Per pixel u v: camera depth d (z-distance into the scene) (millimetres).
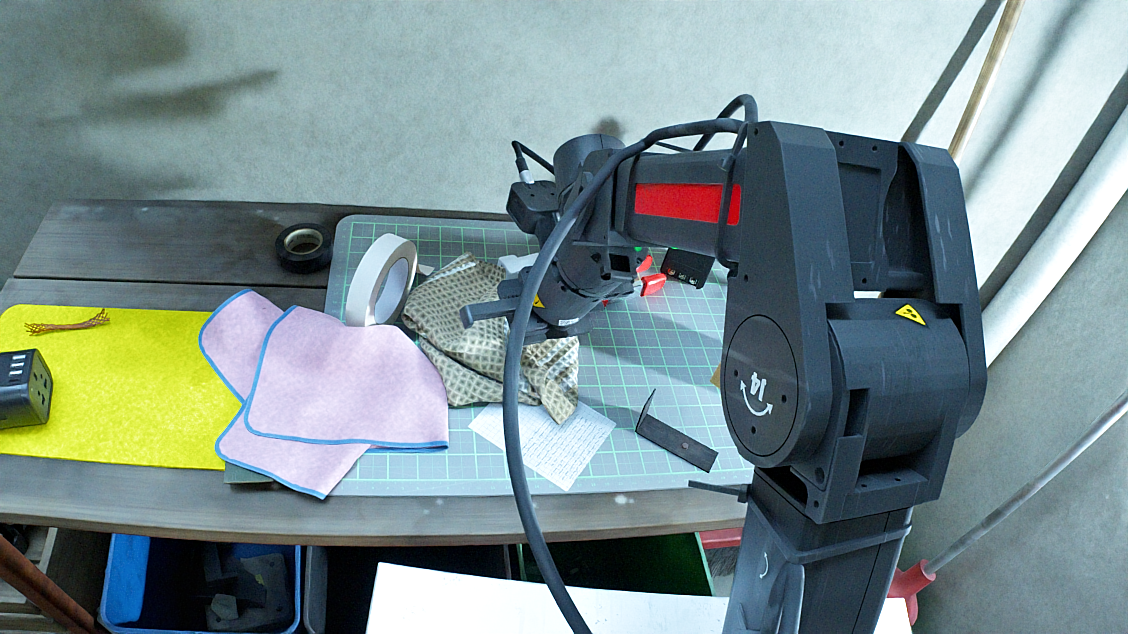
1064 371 1007
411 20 636
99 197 705
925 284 254
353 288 583
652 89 739
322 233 711
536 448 605
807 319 204
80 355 553
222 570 1095
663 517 586
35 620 818
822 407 202
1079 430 963
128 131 654
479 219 815
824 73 751
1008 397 1135
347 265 712
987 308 1109
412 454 574
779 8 683
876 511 220
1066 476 980
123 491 482
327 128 708
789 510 233
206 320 588
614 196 441
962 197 234
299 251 716
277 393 580
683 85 741
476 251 770
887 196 253
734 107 375
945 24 715
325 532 509
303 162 733
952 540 1240
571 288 534
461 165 775
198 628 1027
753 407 230
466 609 461
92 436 503
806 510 220
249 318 593
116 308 601
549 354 671
